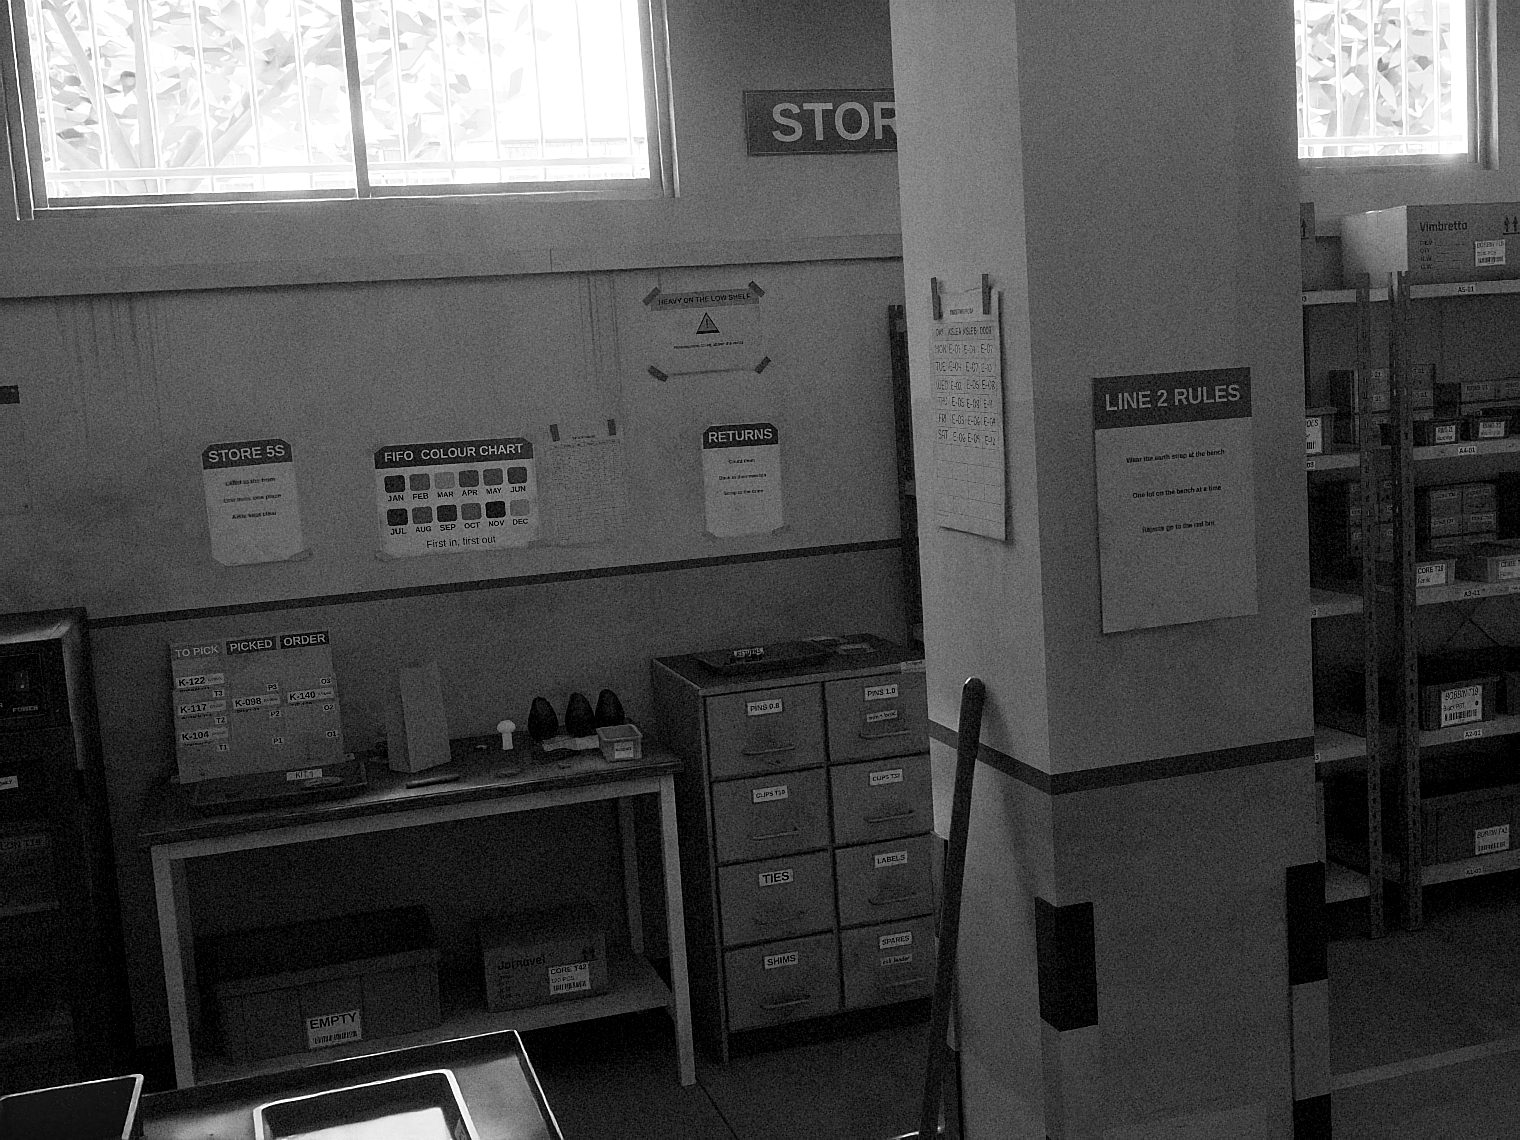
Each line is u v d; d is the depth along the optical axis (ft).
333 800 12.032
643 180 14.194
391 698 12.809
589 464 14.064
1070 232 6.115
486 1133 6.631
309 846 13.670
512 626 14.005
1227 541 6.428
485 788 12.140
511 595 13.979
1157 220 6.217
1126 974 6.479
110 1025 11.609
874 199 14.616
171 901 11.643
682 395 14.261
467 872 14.084
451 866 14.039
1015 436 6.302
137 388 12.951
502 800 12.295
